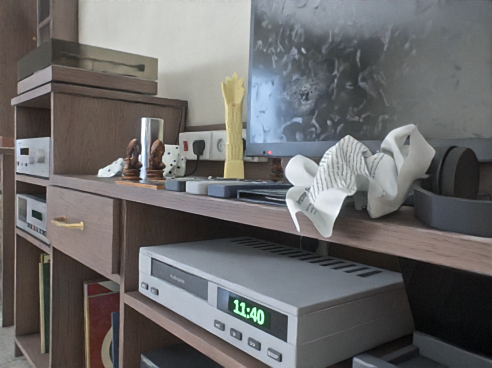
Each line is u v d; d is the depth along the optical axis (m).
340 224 0.446
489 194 0.683
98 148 1.345
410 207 0.580
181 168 1.301
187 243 0.920
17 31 2.859
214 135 1.304
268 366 0.589
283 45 0.913
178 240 0.963
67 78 1.306
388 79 0.723
